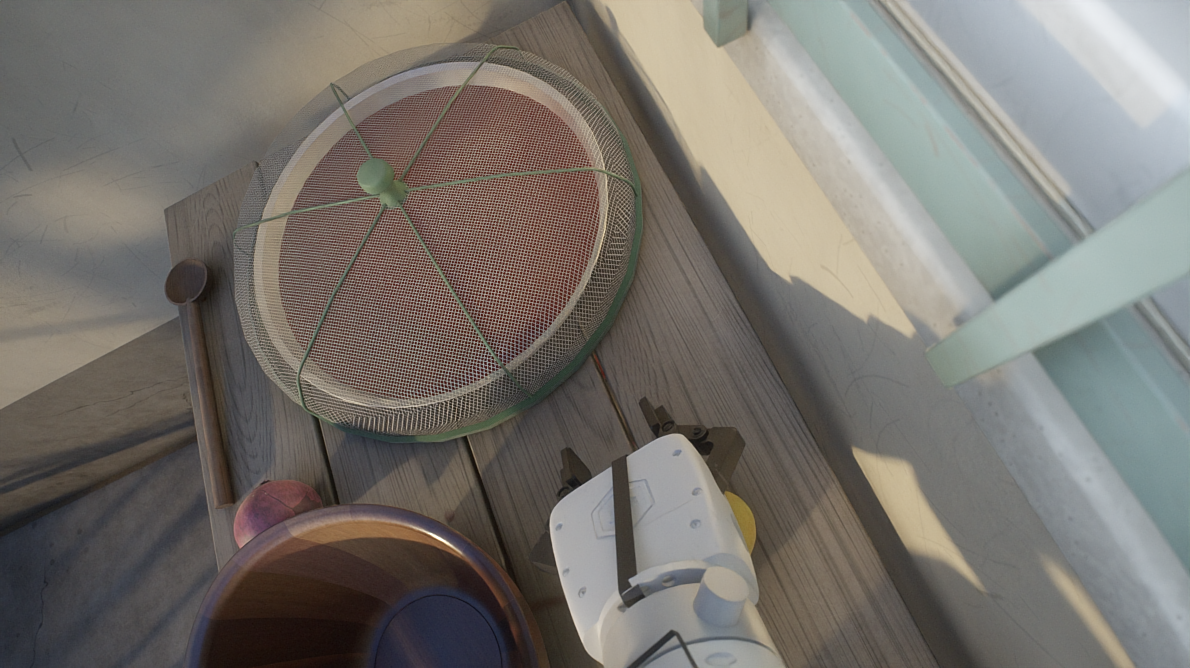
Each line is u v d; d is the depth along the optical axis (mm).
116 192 751
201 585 1360
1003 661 348
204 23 608
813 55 163
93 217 771
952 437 281
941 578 391
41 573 1471
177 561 1393
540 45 649
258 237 613
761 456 474
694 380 504
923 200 144
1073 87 136
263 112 732
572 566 300
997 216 121
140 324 1009
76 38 571
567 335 541
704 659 209
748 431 482
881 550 514
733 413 489
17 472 1297
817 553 445
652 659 219
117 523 1462
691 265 535
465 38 751
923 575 427
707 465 330
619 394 515
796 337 472
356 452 556
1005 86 155
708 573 229
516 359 482
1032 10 136
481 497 517
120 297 929
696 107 445
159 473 1476
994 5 146
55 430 1204
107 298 919
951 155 126
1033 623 286
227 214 681
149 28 591
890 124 143
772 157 343
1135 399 107
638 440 500
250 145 769
